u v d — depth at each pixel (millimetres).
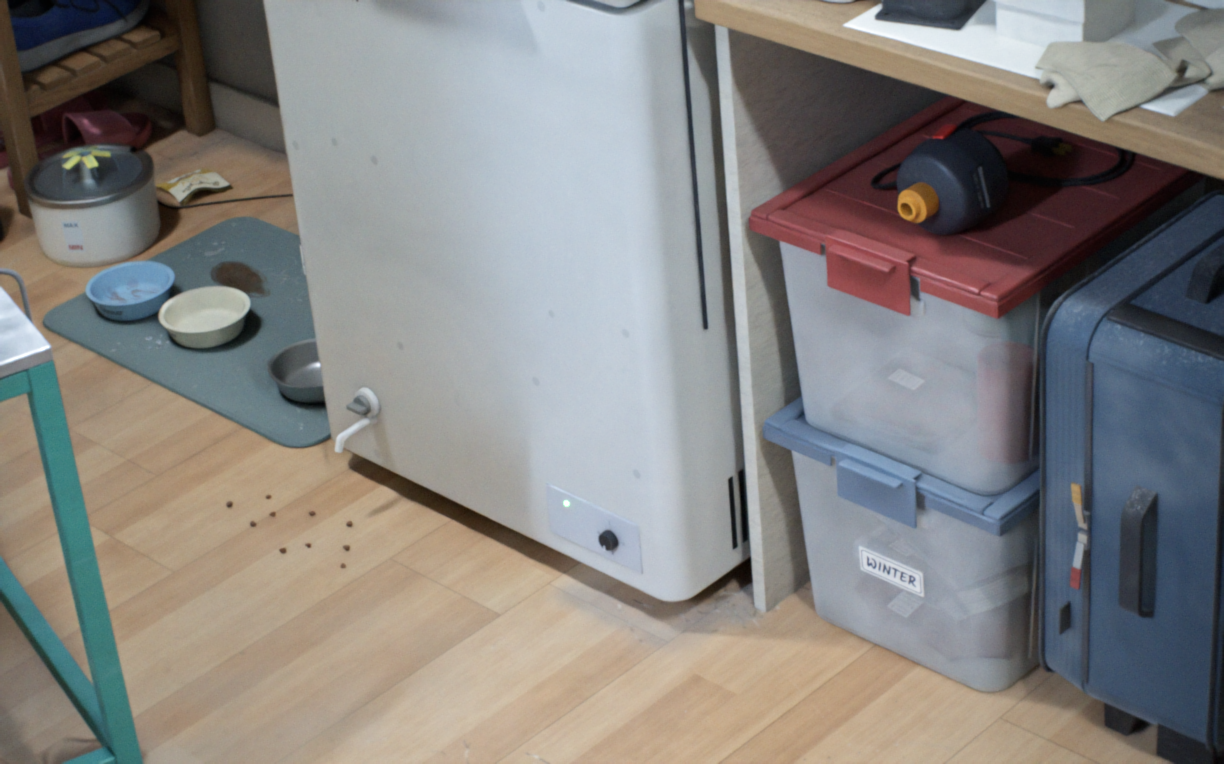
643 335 3001
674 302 2993
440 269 3209
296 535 3444
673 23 2847
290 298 3969
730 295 3062
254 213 4220
